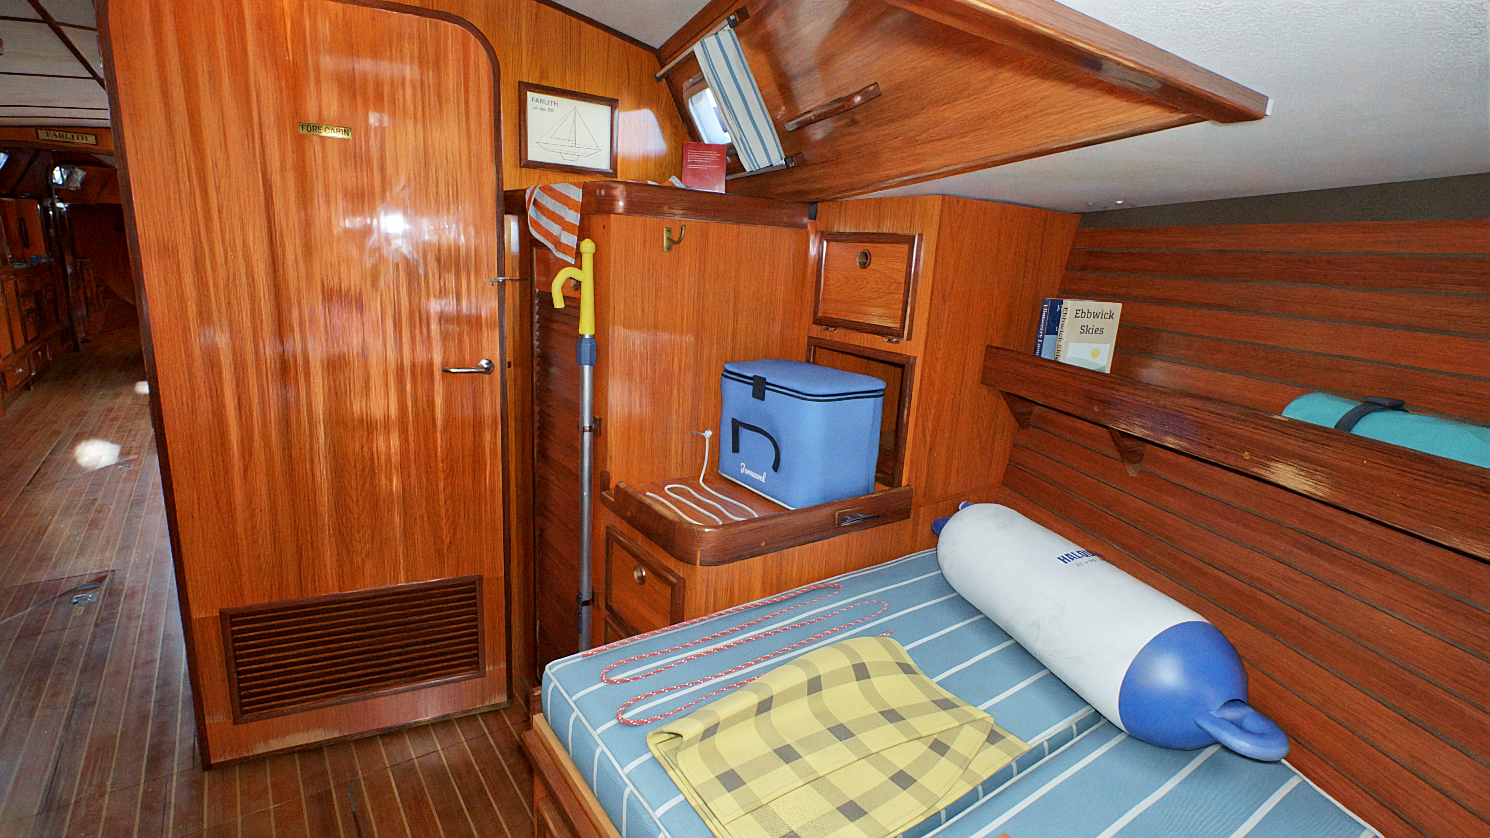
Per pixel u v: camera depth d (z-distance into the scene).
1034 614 1.095
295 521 1.679
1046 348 1.488
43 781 1.682
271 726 1.765
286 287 1.560
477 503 1.853
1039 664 1.155
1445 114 0.674
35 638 2.241
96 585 2.586
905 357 1.501
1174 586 1.255
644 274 1.475
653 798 0.842
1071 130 0.869
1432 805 0.841
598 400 1.533
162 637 2.286
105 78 1.354
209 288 1.502
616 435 1.523
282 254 1.543
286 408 1.615
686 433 1.627
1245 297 1.258
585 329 1.464
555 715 1.051
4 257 5.056
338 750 1.837
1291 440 0.932
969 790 0.867
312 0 1.461
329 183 1.548
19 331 5.082
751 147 1.568
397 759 1.818
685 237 1.511
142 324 1.466
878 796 0.838
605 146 1.983
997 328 1.609
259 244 1.521
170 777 1.716
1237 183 1.154
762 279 1.654
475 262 1.712
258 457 1.615
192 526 1.591
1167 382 1.365
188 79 1.407
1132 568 1.344
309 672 1.848
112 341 7.556
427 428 1.756
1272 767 0.953
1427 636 0.898
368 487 1.730
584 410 1.506
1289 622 1.064
